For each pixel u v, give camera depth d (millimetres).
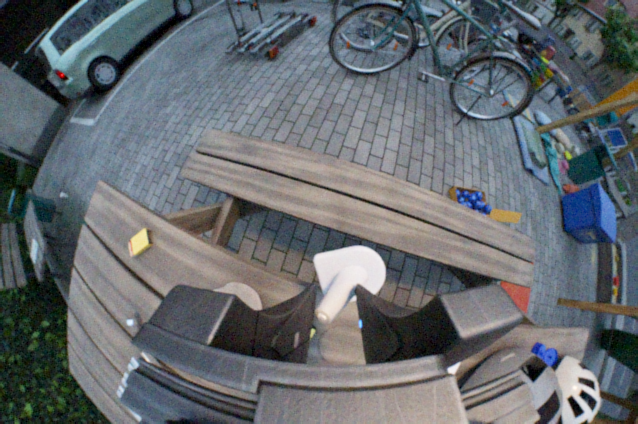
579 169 1064
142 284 220
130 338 189
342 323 223
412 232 559
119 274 216
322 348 213
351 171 601
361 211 570
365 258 154
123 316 197
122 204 250
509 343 207
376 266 155
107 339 176
